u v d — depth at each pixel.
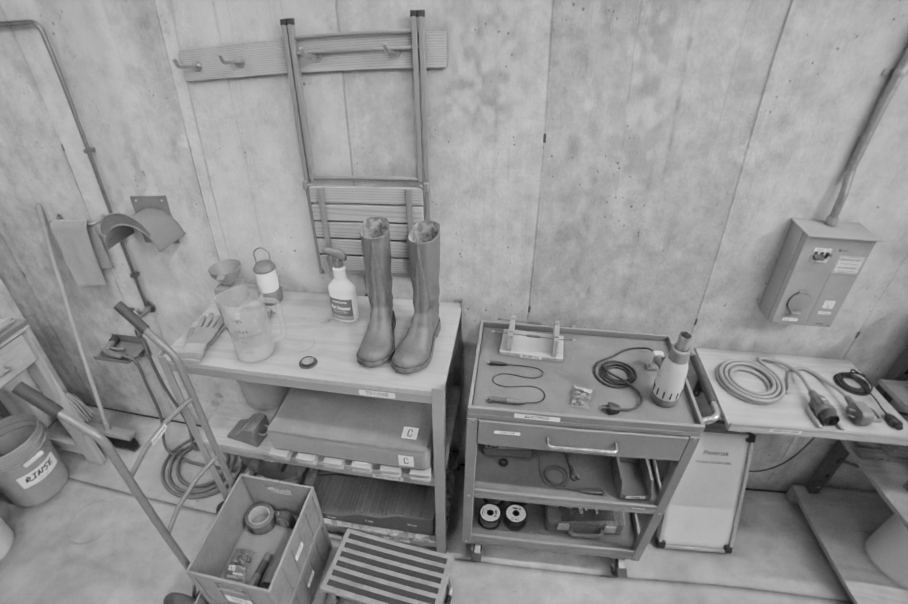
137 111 1.523
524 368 1.501
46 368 1.897
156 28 1.352
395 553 1.628
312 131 1.468
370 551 1.635
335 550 1.871
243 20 1.303
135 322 1.289
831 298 1.335
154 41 1.376
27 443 1.907
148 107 1.508
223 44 1.352
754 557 1.736
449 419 1.785
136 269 1.933
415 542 1.827
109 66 1.446
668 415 1.299
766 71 1.131
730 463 1.715
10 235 1.966
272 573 1.561
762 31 1.084
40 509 2.010
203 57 1.364
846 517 1.769
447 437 1.710
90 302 2.108
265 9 1.276
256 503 1.776
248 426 1.660
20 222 1.910
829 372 1.496
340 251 1.513
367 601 1.482
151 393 2.174
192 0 1.290
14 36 1.440
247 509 1.733
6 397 2.115
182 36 1.355
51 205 1.824
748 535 1.817
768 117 1.191
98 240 1.826
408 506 1.814
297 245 1.719
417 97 1.313
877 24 1.033
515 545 1.705
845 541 1.686
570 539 1.707
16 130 1.647
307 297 1.789
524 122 1.340
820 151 1.208
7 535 1.845
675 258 1.480
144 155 1.616
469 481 1.524
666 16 1.112
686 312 1.580
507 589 1.712
